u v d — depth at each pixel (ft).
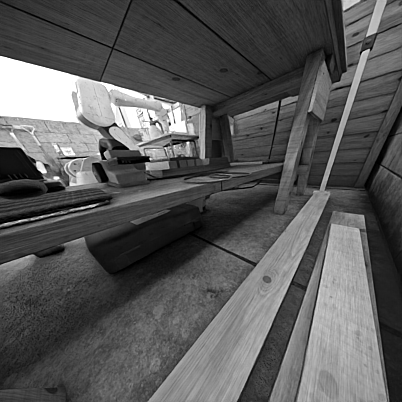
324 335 0.659
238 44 1.354
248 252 1.431
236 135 4.693
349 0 1.914
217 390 0.521
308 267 1.182
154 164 1.991
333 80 2.226
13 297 1.140
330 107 2.996
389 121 2.549
